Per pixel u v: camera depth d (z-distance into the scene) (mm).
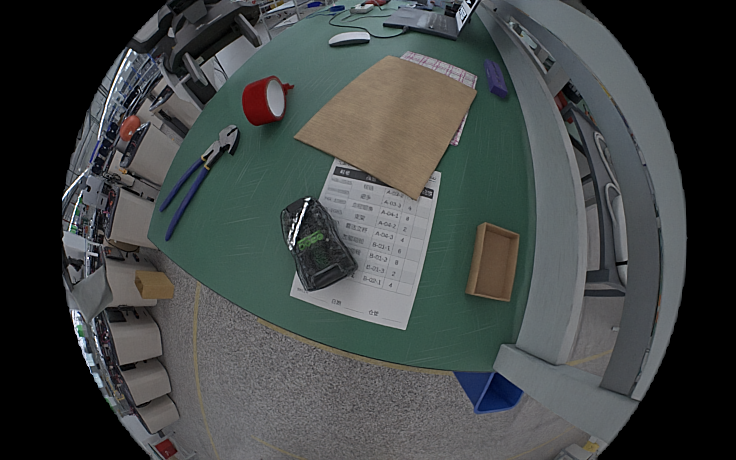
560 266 151
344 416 849
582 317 901
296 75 296
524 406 792
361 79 279
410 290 221
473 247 229
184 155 270
